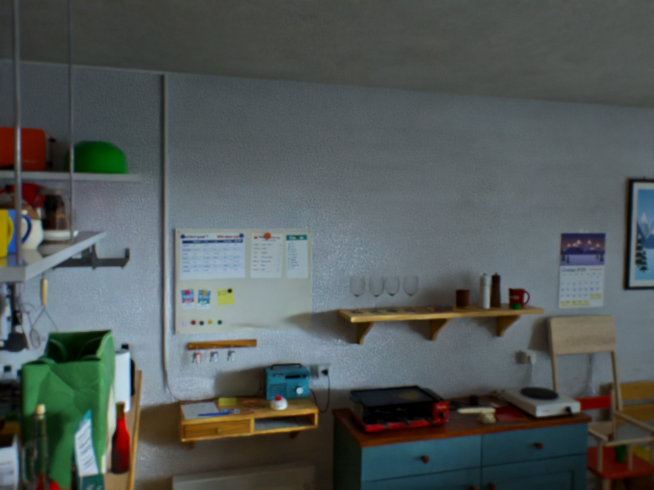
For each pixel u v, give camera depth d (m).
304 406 2.593
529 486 2.721
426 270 2.961
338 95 2.781
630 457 2.853
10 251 1.246
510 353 3.128
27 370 1.447
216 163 2.636
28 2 1.711
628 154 3.279
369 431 2.555
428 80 2.667
